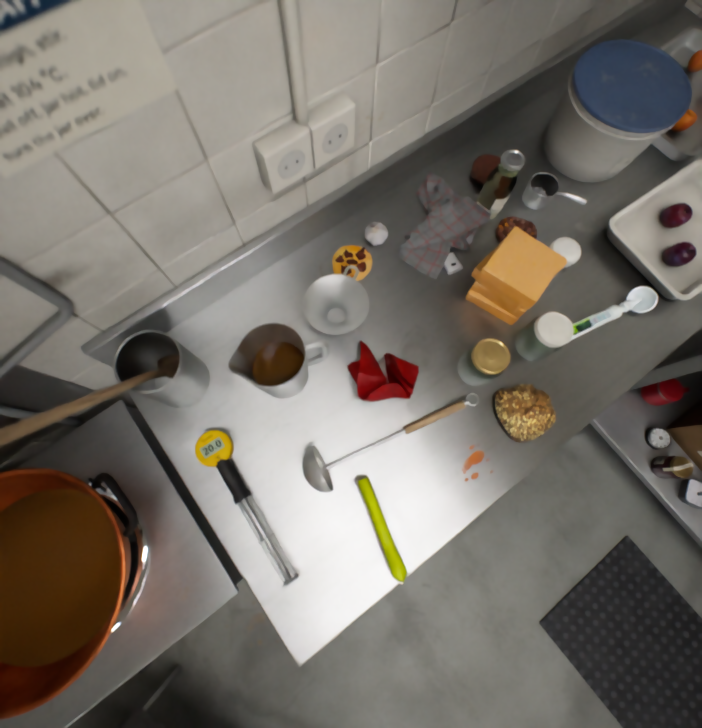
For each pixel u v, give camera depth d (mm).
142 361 743
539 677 1424
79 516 802
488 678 1420
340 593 713
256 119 573
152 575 842
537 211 926
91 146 463
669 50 1038
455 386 815
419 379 817
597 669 1428
